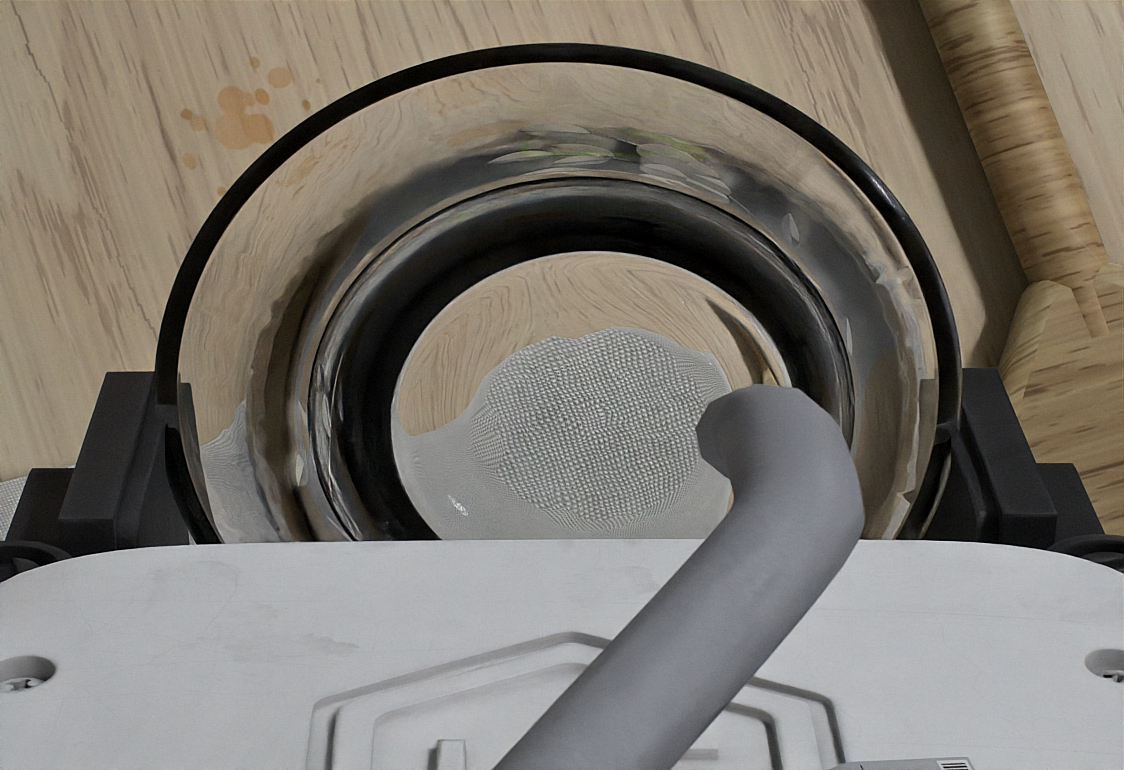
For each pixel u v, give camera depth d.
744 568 0.103
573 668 0.215
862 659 0.217
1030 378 0.527
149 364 0.548
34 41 0.554
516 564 0.231
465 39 0.551
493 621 0.221
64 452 0.547
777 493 0.107
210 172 0.550
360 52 0.551
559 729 0.098
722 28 0.550
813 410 0.116
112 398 0.290
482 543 0.235
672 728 0.099
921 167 0.546
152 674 0.215
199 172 0.550
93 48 0.553
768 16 0.549
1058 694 0.213
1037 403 0.526
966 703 0.211
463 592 0.226
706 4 0.550
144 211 0.550
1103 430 0.525
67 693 0.213
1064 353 0.527
